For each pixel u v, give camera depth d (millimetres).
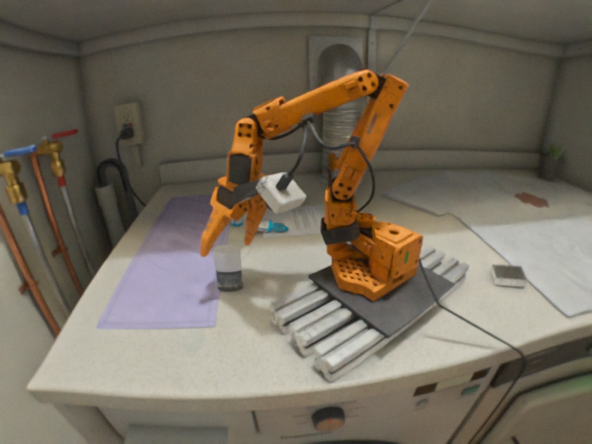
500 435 484
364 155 306
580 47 723
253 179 341
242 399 282
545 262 443
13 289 454
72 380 275
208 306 398
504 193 729
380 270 350
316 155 872
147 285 438
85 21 483
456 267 408
